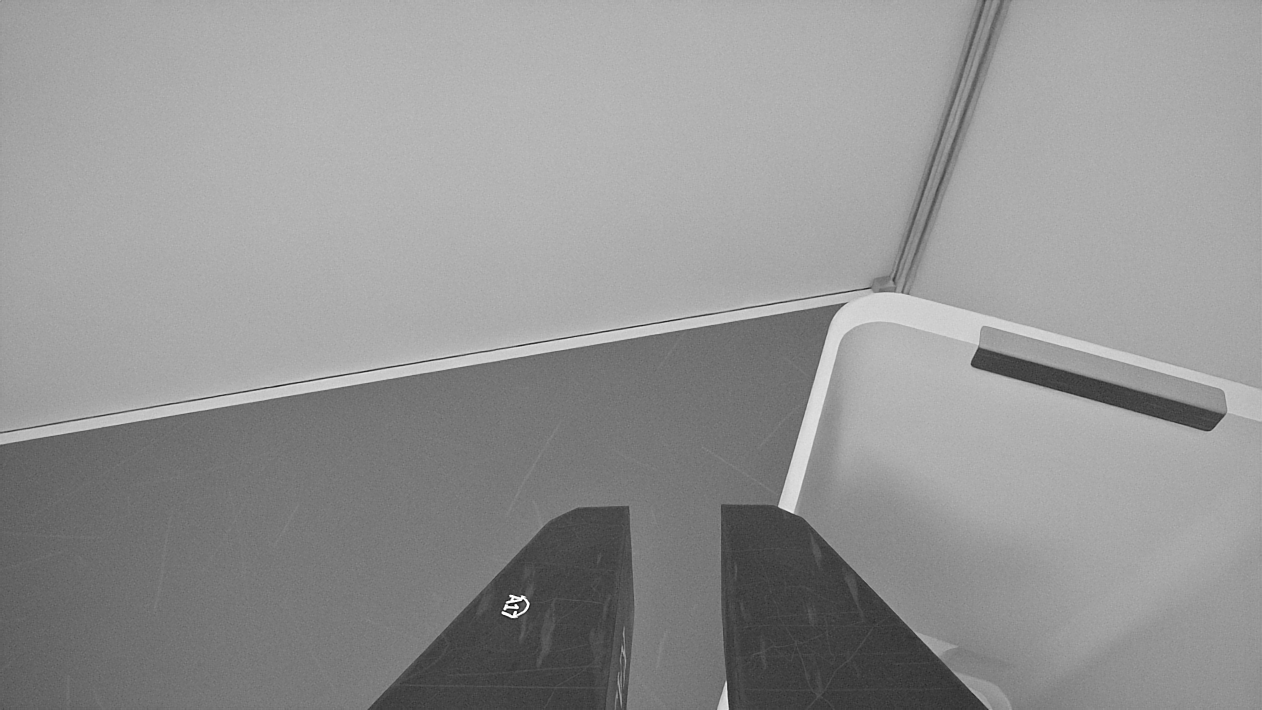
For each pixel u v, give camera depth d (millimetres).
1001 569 473
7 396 706
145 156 563
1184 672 378
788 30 607
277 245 653
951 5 620
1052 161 596
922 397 398
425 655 110
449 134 612
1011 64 622
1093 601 461
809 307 852
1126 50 500
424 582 639
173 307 675
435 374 788
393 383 781
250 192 609
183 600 625
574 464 716
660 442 732
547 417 752
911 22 625
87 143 544
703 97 638
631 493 696
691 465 715
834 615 114
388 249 683
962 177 723
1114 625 456
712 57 612
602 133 643
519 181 661
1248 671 331
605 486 701
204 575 640
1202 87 446
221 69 529
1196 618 385
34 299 633
